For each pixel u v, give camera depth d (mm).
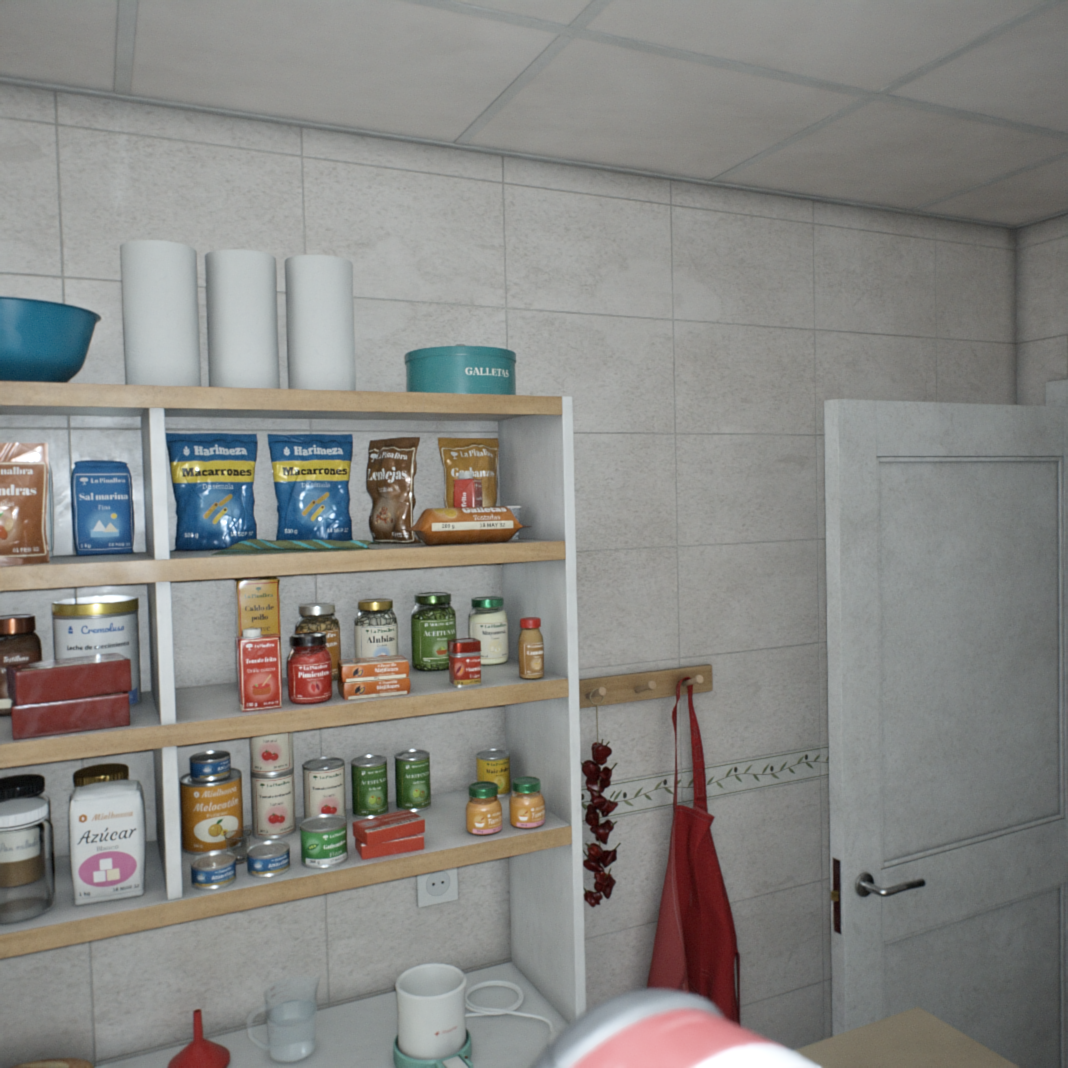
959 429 2131
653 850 2081
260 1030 1694
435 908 1865
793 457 2225
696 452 2107
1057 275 2426
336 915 1781
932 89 1635
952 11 1368
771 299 2187
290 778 1639
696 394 2104
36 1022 1568
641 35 1418
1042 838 2295
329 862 1487
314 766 1679
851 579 1987
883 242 2331
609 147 1872
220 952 1692
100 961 1608
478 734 1897
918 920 2101
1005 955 2256
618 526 2025
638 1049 249
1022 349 2525
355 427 1777
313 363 1536
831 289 2263
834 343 2271
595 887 1941
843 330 2282
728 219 2131
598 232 1989
